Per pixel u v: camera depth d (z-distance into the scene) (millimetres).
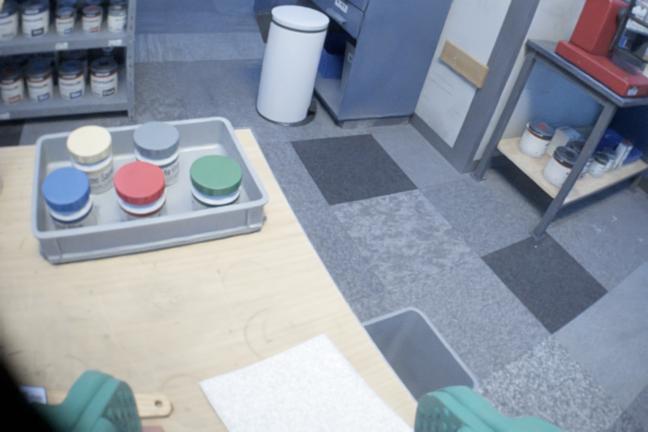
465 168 2390
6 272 277
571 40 1931
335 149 2267
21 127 1512
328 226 1764
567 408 1199
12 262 292
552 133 2244
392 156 2365
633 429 1107
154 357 300
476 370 1308
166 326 336
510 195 2349
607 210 2482
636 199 2711
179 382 289
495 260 1855
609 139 2488
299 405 305
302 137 2272
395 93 2498
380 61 2303
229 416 271
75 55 1747
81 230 334
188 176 526
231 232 464
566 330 1556
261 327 379
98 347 277
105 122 1821
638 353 1480
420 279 1646
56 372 227
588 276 1894
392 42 2273
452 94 2412
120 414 52
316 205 1854
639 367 1406
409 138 2582
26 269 298
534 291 1731
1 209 335
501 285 1722
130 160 508
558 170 2060
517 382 1286
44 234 304
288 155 2102
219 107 2274
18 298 264
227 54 2859
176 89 2290
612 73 1701
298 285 443
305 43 2107
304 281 451
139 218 398
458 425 68
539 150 2268
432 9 2289
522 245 1994
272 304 409
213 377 309
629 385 1313
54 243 313
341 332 405
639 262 2081
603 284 1862
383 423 310
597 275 1914
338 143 2324
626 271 1987
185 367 306
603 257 2054
